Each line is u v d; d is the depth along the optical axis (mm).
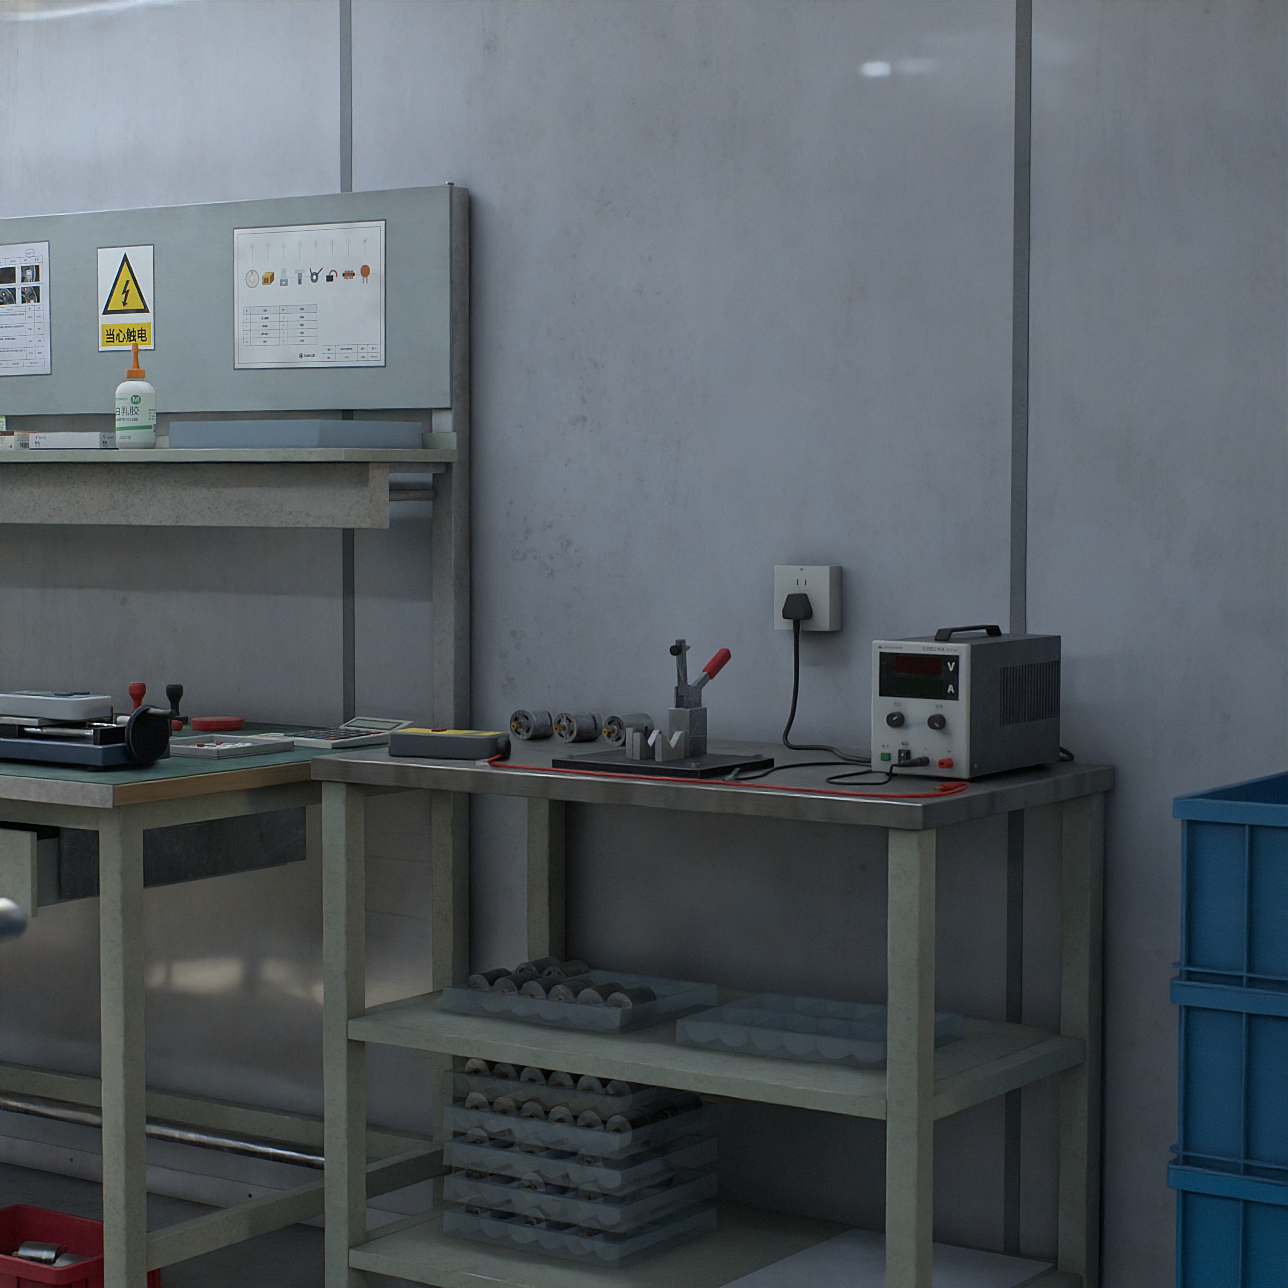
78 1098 4500
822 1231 3670
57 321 4428
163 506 4086
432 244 3986
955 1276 3463
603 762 3382
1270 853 2927
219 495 4021
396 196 4020
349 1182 3584
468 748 3515
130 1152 3506
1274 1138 2941
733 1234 3655
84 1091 4491
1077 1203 3474
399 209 4018
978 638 3381
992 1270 3490
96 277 4374
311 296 4120
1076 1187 3474
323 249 4103
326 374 4113
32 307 4457
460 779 3426
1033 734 3400
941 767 3254
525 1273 3475
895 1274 3119
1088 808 3438
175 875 3759
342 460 3784
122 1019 3487
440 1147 4045
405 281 4018
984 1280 3446
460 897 4045
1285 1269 2941
